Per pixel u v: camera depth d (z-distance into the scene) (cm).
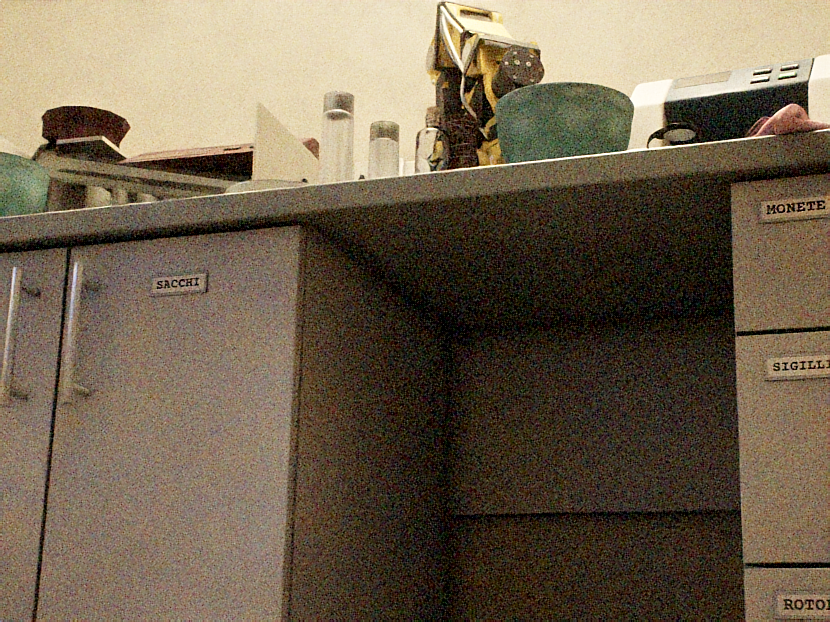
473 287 199.7
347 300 186.5
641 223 173.3
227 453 170.7
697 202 166.1
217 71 252.3
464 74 196.3
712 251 182.4
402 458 200.5
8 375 178.8
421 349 210.5
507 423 216.0
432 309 210.6
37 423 180.6
